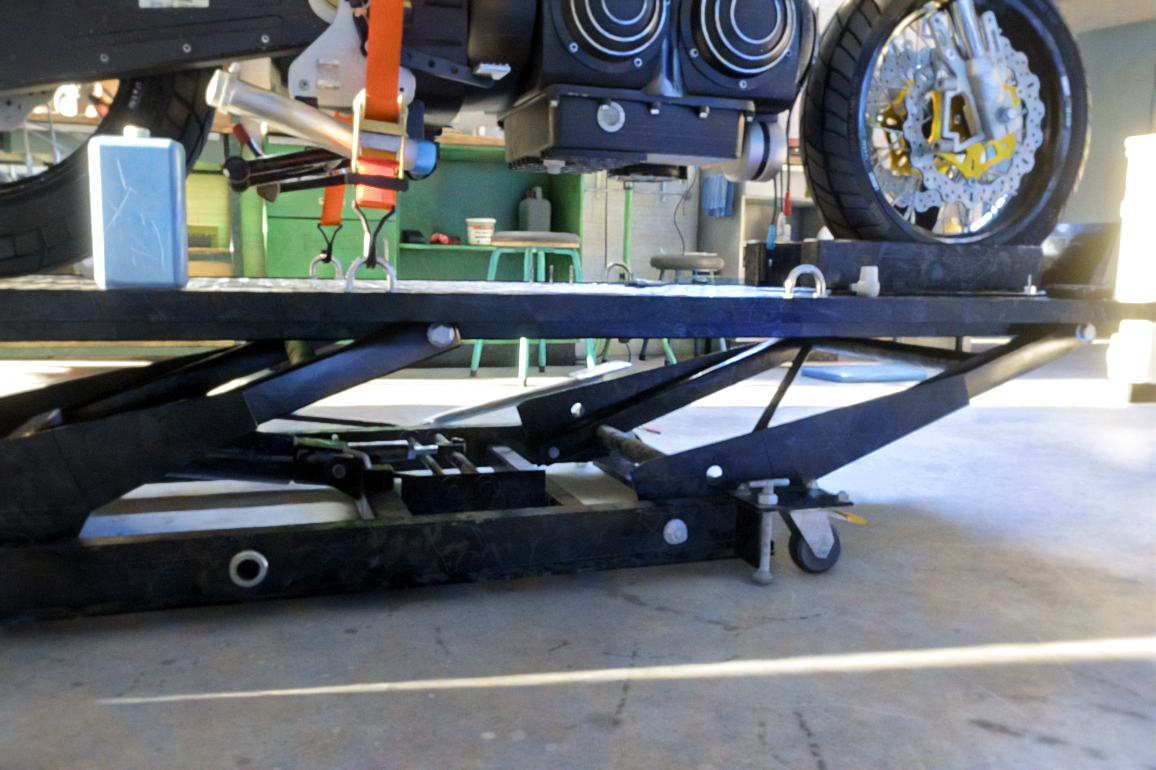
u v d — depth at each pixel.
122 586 1.068
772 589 1.244
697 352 4.225
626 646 1.048
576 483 1.815
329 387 1.131
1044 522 1.609
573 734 0.850
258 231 3.783
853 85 1.565
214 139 3.164
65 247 1.217
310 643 1.037
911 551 1.426
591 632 1.085
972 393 1.446
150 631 1.059
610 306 1.157
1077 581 1.304
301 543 1.126
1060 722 0.893
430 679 0.954
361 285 1.437
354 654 1.010
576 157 1.329
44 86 1.110
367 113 1.074
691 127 1.362
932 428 2.540
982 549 1.444
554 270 4.079
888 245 1.555
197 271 3.729
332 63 1.132
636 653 1.030
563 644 1.049
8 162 3.445
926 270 1.587
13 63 1.080
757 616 1.147
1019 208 1.744
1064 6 6.881
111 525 1.467
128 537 1.056
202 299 1.005
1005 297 1.547
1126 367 3.120
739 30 1.291
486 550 1.204
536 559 1.228
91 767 0.777
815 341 1.917
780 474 1.345
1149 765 0.819
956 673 0.997
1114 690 0.965
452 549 1.189
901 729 0.873
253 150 1.444
